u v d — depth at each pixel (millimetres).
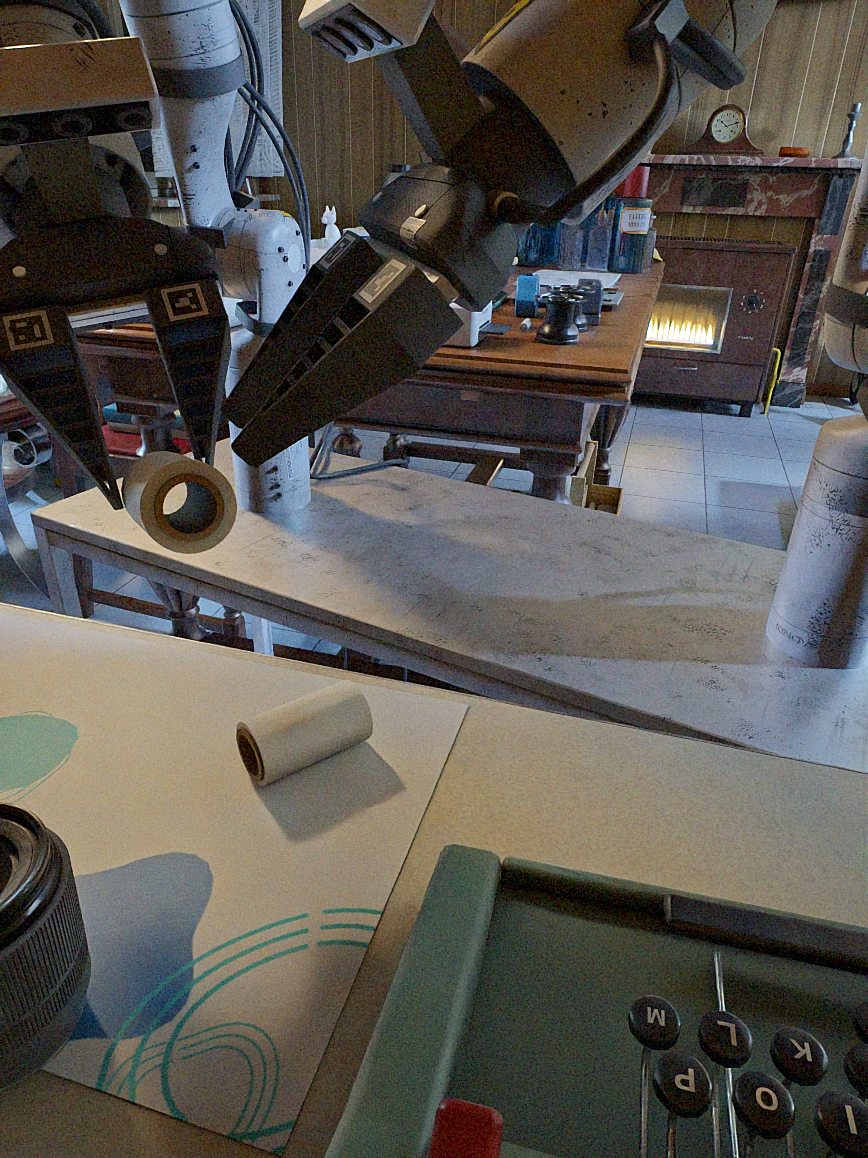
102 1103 248
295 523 911
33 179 364
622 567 830
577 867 337
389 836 349
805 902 323
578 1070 241
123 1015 273
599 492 2586
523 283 1354
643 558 851
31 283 348
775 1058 207
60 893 237
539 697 656
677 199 3570
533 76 270
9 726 409
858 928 278
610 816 364
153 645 481
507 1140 223
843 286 572
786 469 3014
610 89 273
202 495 334
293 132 4204
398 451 2649
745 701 624
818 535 634
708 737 590
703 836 354
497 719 426
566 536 897
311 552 844
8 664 459
